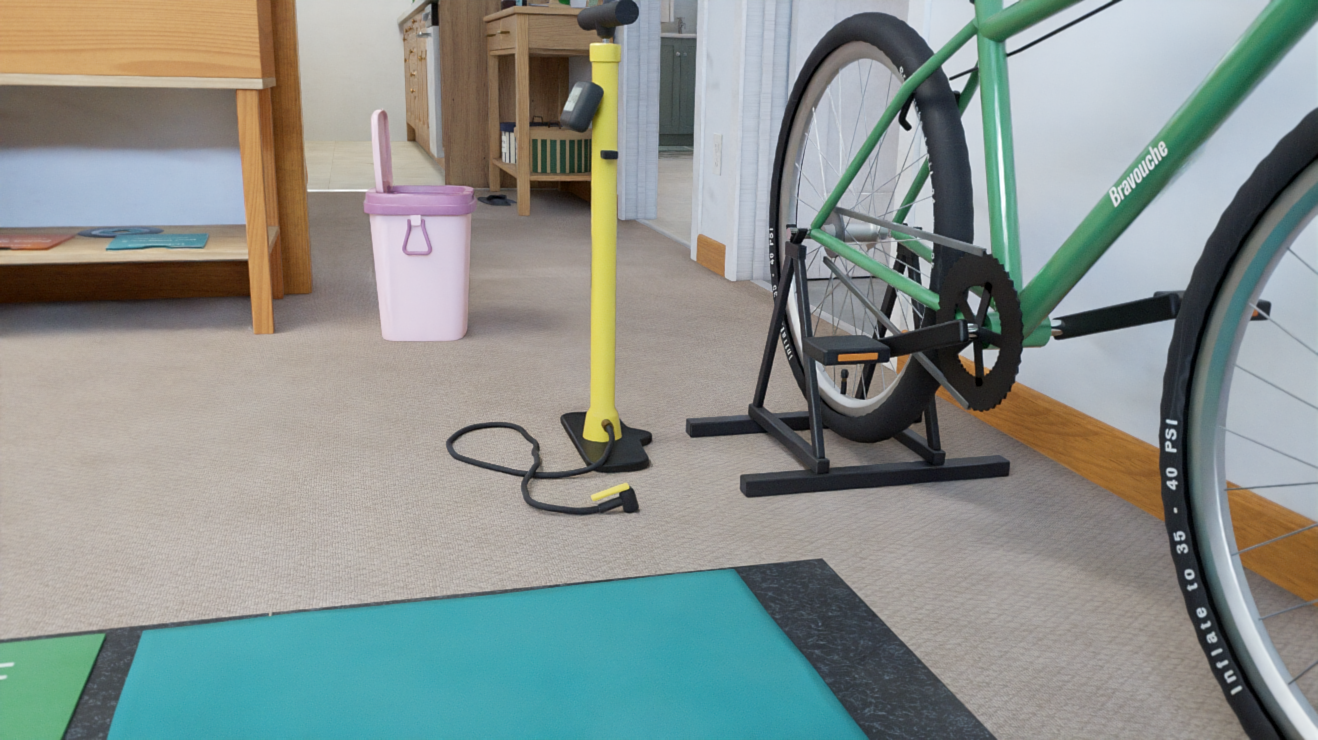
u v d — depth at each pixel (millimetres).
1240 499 1318
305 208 2720
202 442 1662
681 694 997
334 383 1988
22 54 2084
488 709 966
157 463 1571
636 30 4134
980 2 1223
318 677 1011
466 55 5174
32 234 2430
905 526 1410
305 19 8256
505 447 1671
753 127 2980
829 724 956
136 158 2595
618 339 2367
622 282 3014
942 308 1274
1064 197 1638
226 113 2622
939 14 1957
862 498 1501
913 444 1615
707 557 1306
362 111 8525
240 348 2219
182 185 2636
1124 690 1040
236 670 1019
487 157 5317
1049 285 1124
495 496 1478
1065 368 1655
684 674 1030
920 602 1206
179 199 2642
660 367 2148
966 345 1227
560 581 1236
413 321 2293
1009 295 1142
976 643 1120
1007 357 1151
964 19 1879
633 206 4301
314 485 1502
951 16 1919
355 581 1224
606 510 1424
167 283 2669
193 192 2646
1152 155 965
